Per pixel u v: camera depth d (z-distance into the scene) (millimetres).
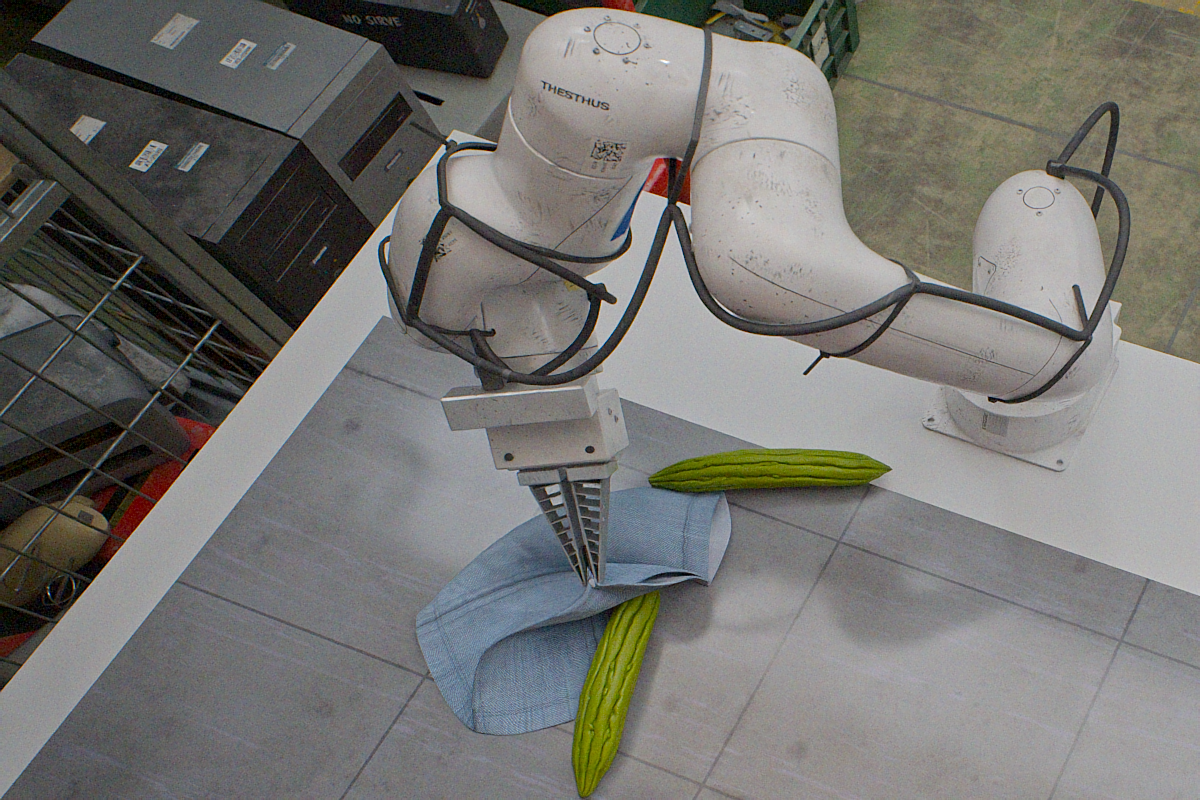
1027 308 696
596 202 670
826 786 891
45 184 1123
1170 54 2304
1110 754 892
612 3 1330
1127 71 2293
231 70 1631
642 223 1097
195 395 1898
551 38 599
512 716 917
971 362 685
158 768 917
